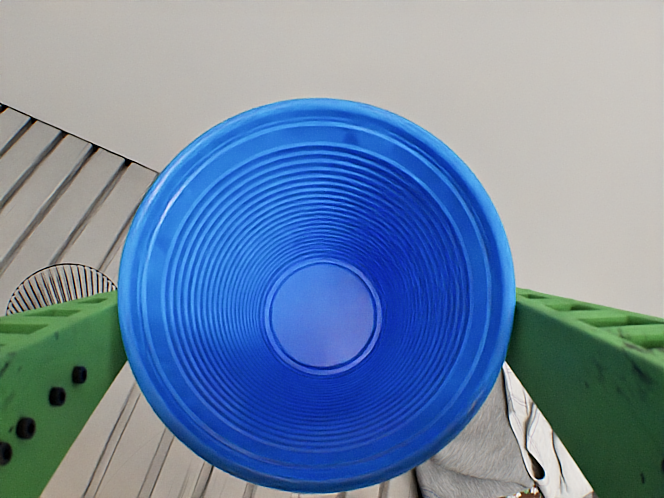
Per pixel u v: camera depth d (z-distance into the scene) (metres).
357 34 0.330
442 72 0.338
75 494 0.328
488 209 0.079
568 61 0.304
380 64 0.346
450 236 0.092
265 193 0.108
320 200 0.119
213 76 0.390
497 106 0.349
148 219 0.080
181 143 0.466
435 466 0.442
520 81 0.327
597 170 0.369
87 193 0.464
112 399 0.376
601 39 0.284
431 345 0.101
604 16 0.271
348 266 0.163
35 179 0.449
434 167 0.085
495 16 0.294
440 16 0.304
